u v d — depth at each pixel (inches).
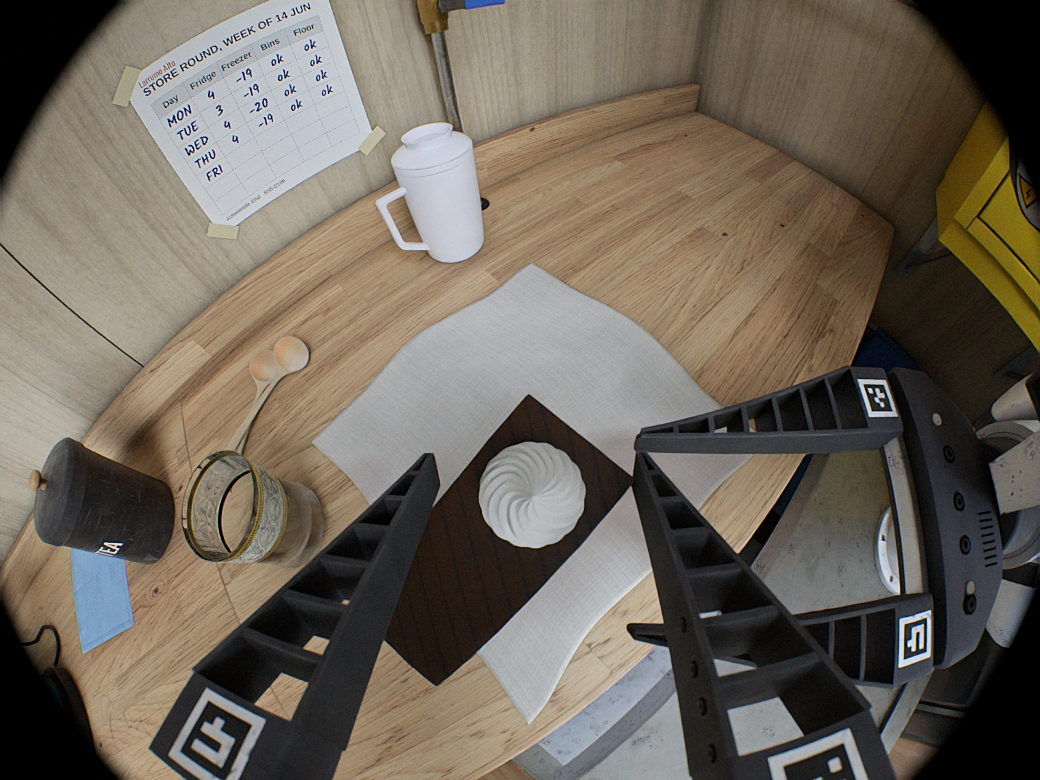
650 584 9.17
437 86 13.24
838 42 11.28
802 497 13.67
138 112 5.78
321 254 15.29
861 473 12.82
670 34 17.45
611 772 8.58
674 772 8.18
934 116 9.11
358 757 6.89
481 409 12.30
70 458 6.48
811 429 4.29
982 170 5.44
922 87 8.55
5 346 5.24
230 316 13.71
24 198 3.83
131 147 6.42
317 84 9.91
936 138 9.94
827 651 2.78
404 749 7.12
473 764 6.87
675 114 23.94
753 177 18.94
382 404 12.70
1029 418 3.12
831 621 2.95
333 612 2.69
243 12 5.88
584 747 23.00
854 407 4.37
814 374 11.78
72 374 8.73
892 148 13.38
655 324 13.46
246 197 11.30
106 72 3.90
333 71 9.89
